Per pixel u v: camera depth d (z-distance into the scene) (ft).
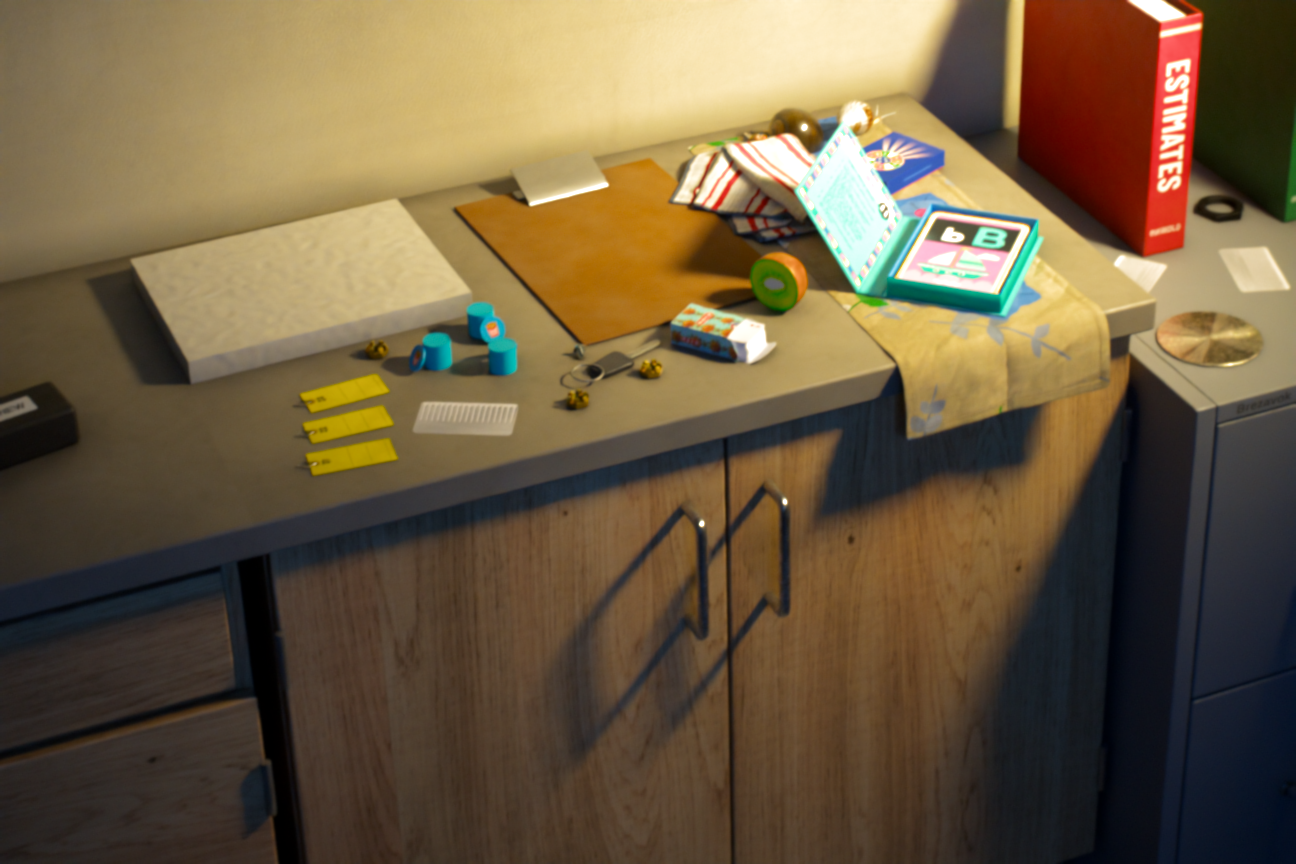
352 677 7.332
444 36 8.421
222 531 6.895
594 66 8.690
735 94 8.958
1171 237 8.560
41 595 6.756
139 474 7.156
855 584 7.925
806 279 7.800
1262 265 8.477
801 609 7.884
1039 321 7.714
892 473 7.785
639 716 7.819
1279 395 7.807
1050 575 8.234
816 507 7.727
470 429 7.302
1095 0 8.503
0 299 8.085
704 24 8.785
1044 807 8.706
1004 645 8.292
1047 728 8.541
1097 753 8.690
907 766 8.363
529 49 8.565
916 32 9.140
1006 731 8.471
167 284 7.967
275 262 8.070
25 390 7.335
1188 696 8.243
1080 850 8.873
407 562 7.230
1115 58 8.457
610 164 8.782
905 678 8.185
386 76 8.403
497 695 7.567
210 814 7.349
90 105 8.048
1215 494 7.887
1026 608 8.258
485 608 7.408
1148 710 8.388
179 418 7.412
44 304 8.046
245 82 8.218
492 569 7.357
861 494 7.774
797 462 7.621
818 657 7.999
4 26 7.827
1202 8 8.939
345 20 8.259
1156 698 8.318
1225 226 8.730
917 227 8.131
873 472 7.754
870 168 8.282
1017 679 8.384
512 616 7.459
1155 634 8.236
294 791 7.515
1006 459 7.941
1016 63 9.371
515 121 8.665
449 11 8.389
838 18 8.986
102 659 6.993
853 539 7.841
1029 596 8.239
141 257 8.132
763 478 7.598
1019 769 8.575
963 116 9.383
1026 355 7.668
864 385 7.527
